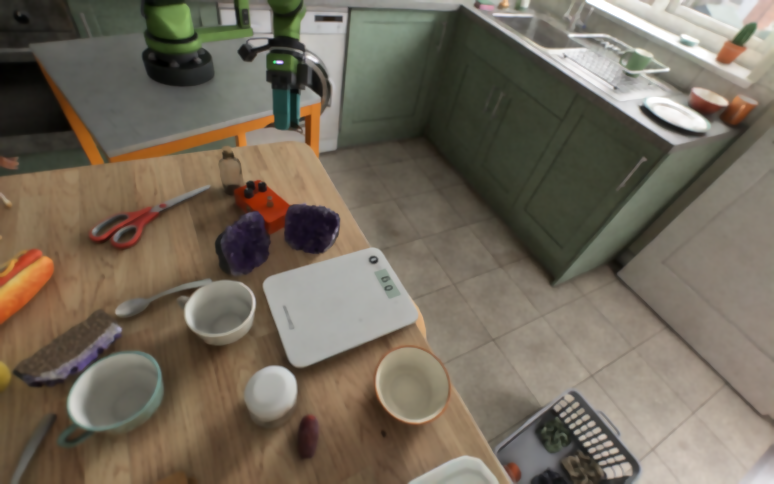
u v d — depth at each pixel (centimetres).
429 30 207.2
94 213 64.5
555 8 216.8
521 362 163.2
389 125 243.0
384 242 195.8
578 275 206.0
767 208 149.4
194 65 98.1
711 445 153.9
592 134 158.2
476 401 147.7
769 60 146.4
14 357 47.4
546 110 174.0
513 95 188.5
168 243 63.2
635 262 200.4
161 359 50.6
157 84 96.9
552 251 191.2
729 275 166.0
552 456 138.5
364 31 189.8
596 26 199.3
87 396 43.0
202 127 88.5
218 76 105.3
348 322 57.6
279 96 68.9
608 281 207.8
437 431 51.0
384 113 234.7
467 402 146.8
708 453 151.3
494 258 203.1
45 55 96.2
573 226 177.5
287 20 67.8
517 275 197.8
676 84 174.2
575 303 192.2
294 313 56.9
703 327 179.2
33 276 51.4
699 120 144.4
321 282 61.6
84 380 42.3
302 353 53.0
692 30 177.4
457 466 42.6
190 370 50.3
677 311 187.8
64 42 102.1
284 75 67.4
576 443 143.1
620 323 188.9
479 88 208.9
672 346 185.2
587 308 191.5
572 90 160.3
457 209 225.1
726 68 157.4
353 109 221.3
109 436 43.8
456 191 236.9
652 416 157.7
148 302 54.5
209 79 102.8
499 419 144.7
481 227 218.2
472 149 225.3
